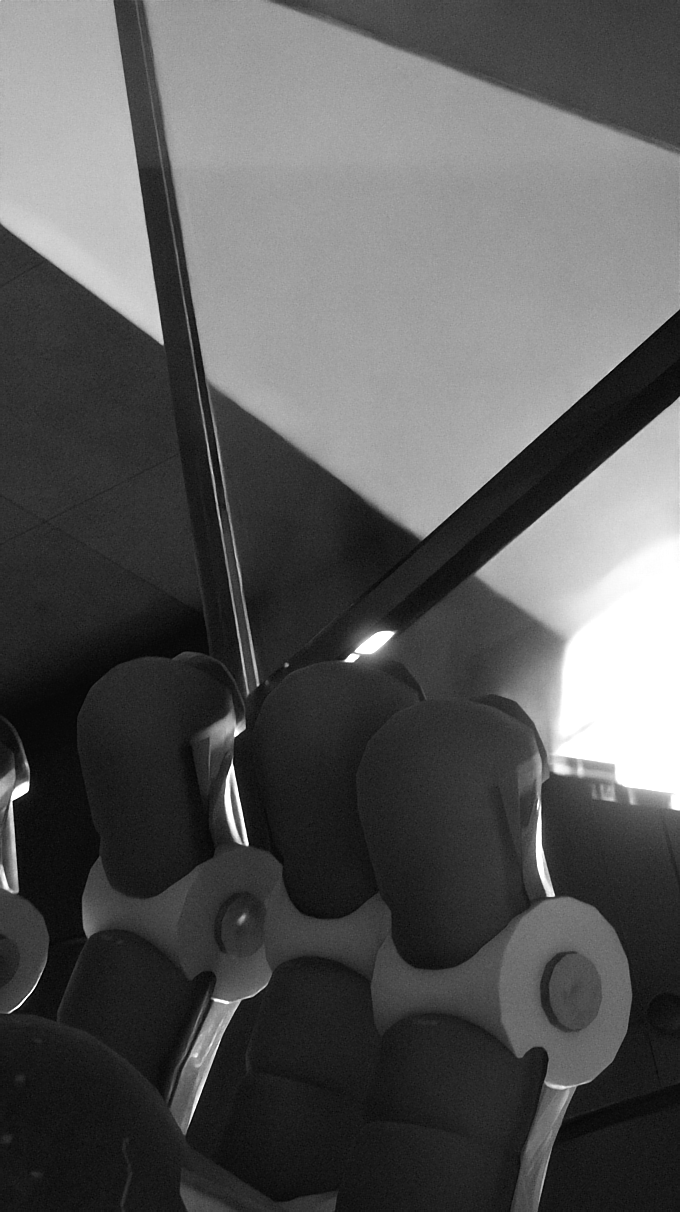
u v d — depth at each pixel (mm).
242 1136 108
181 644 2247
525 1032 98
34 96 184
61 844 2108
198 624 2234
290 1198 106
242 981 118
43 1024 72
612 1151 1666
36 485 1955
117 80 184
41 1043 70
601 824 1781
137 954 116
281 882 116
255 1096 109
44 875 2105
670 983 1693
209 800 117
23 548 2047
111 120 188
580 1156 1679
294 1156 106
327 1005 109
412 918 101
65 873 2090
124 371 1823
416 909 100
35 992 2054
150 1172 68
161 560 2108
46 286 1706
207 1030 117
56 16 176
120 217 200
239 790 2009
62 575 2103
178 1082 116
